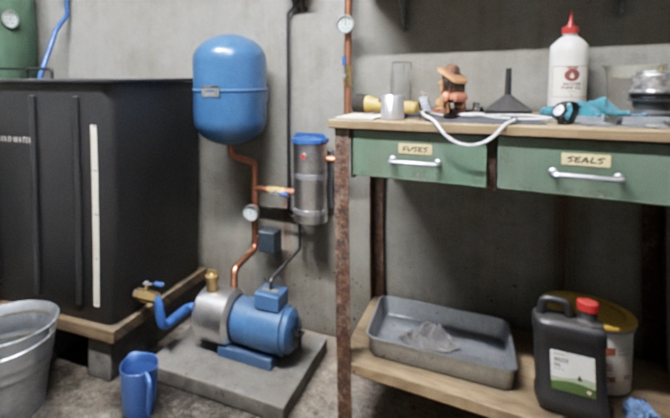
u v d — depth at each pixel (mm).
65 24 2394
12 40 2140
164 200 1841
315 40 1828
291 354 1683
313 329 1918
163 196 1835
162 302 1661
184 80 1911
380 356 1402
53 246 1724
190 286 1982
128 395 1458
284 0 1873
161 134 1813
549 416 1207
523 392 1285
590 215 1495
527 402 1250
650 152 1056
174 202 1898
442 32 1631
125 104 1636
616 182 1051
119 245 1634
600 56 1456
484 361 1398
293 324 1597
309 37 1838
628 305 1477
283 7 1877
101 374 1657
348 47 1711
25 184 1766
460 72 1615
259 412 1466
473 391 1279
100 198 1614
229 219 2056
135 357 1555
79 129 1629
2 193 1822
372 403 1528
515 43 1542
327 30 1805
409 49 1680
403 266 1744
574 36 1397
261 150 1964
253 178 1884
